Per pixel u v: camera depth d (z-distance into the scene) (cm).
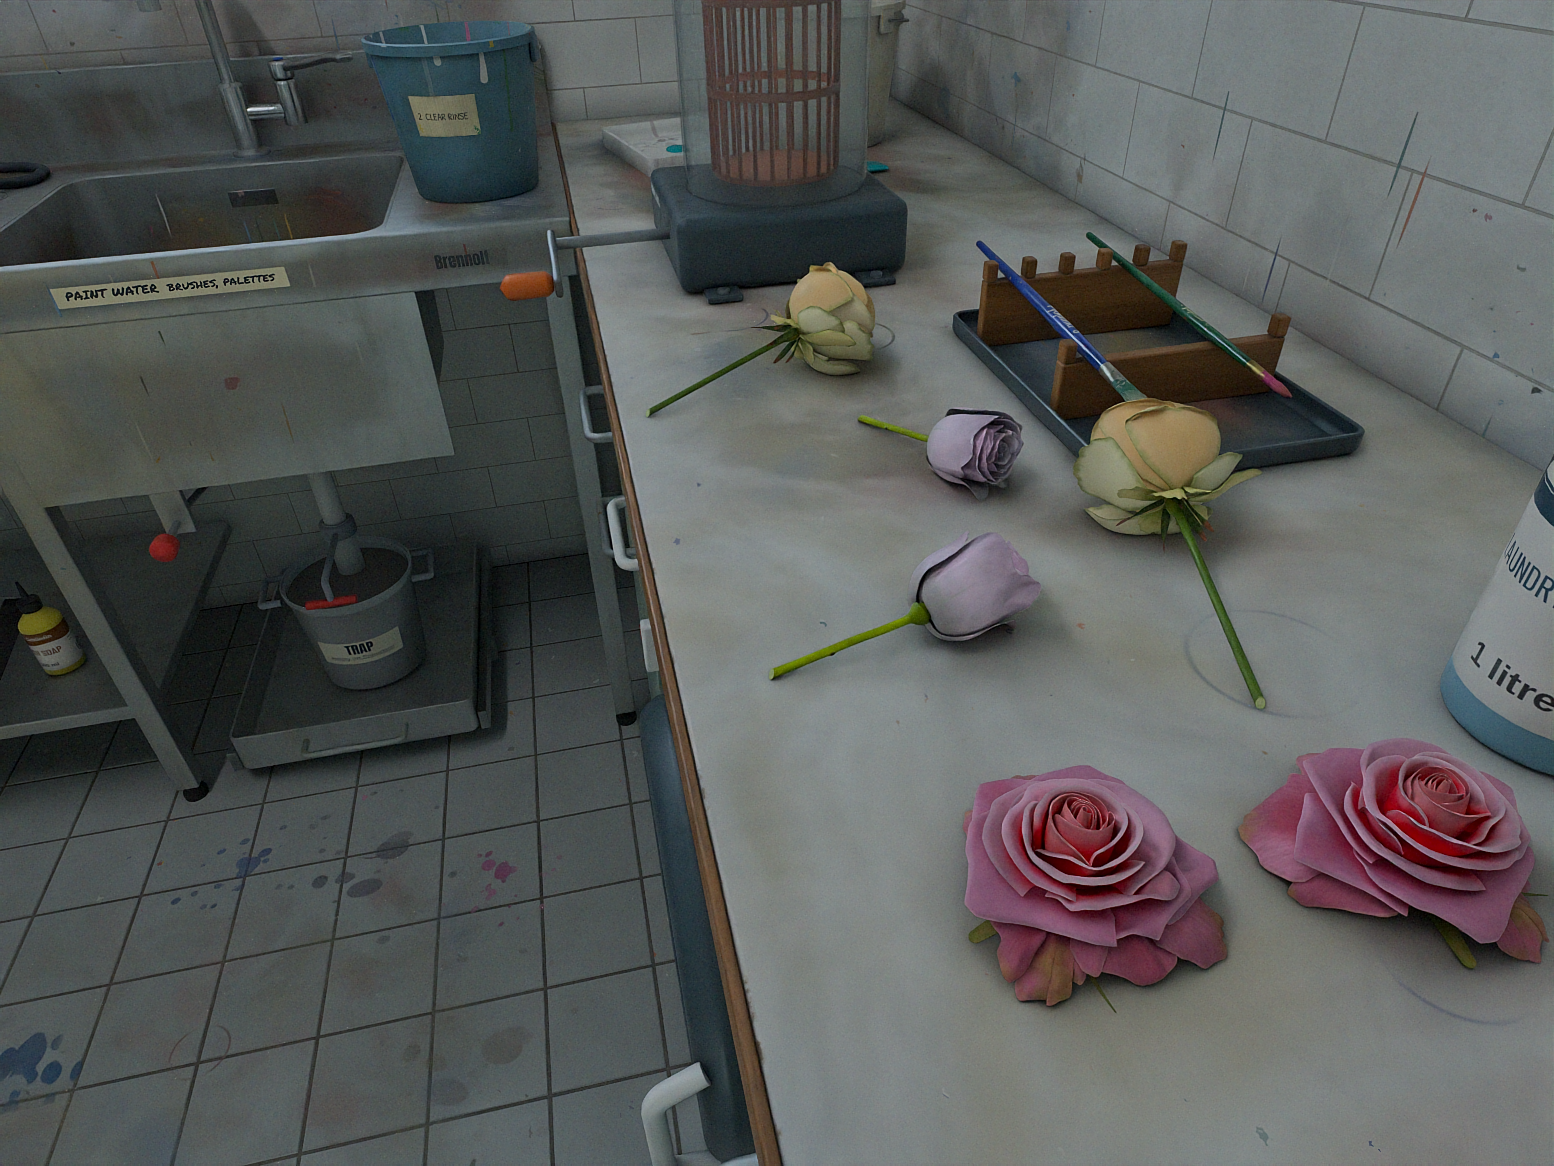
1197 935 37.8
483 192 128.8
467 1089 125.0
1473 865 36.7
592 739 174.4
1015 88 132.8
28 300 113.9
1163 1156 32.8
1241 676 51.5
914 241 111.1
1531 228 65.6
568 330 132.3
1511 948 37.5
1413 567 58.7
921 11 160.0
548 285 94.7
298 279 119.0
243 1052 130.0
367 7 154.3
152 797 166.5
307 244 116.9
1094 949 37.1
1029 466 69.7
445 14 157.0
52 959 142.0
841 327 78.9
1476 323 70.7
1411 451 69.8
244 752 161.5
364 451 135.1
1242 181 92.2
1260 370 69.1
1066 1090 34.6
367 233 120.2
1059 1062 35.4
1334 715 49.0
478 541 214.4
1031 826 39.1
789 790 46.2
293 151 157.3
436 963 139.7
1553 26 62.2
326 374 127.8
